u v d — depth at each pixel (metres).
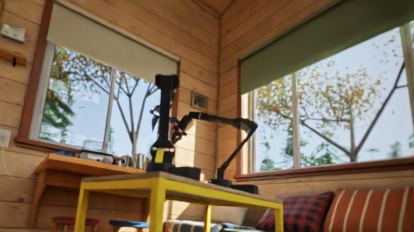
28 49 1.727
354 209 1.350
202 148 2.527
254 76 2.312
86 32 1.950
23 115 1.639
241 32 2.611
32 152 1.656
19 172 1.598
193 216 2.351
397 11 1.457
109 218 1.890
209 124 2.630
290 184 1.867
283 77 2.040
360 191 1.428
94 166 1.120
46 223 1.647
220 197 0.831
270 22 2.301
